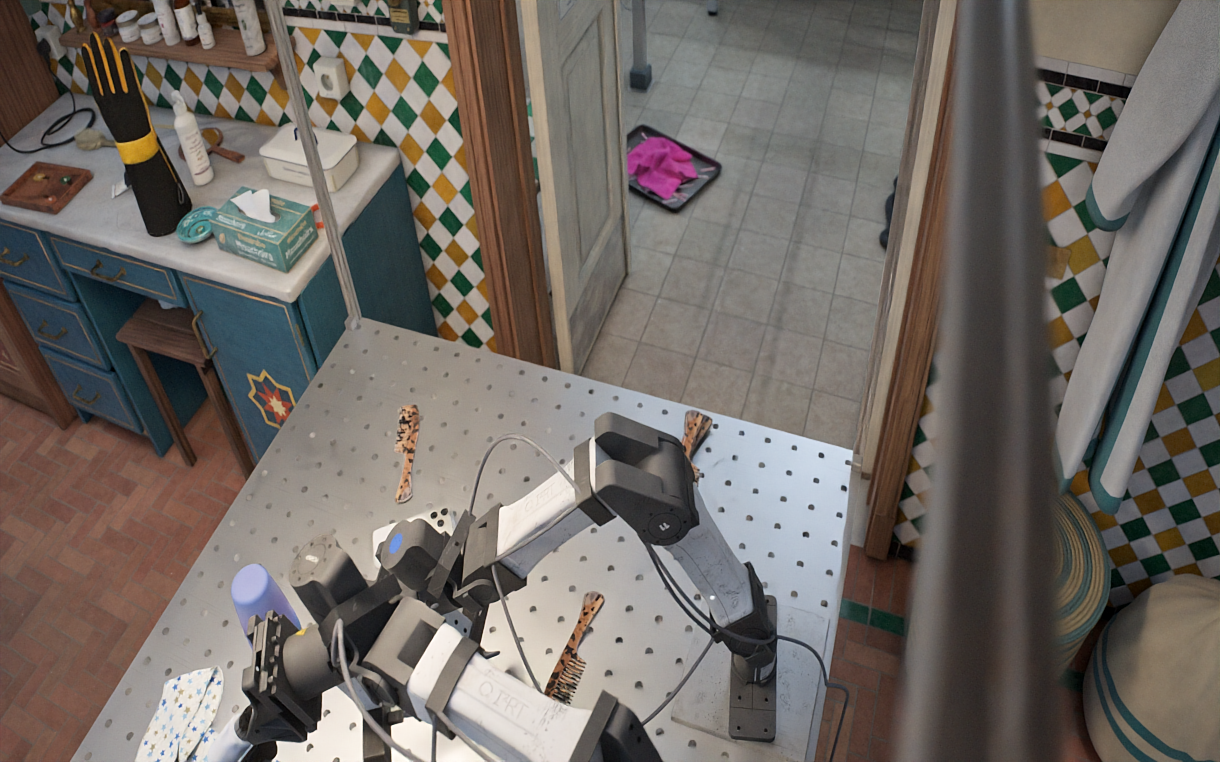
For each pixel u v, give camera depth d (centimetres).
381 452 154.4
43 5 226.1
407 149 205.6
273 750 91.0
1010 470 13.9
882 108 358.8
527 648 128.7
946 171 154.0
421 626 77.0
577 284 252.9
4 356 256.9
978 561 12.4
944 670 11.4
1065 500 176.2
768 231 309.8
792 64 385.4
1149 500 179.4
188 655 130.2
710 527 102.4
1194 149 121.7
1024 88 20.6
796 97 367.1
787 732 116.6
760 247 304.4
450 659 74.0
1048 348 15.0
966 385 14.5
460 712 72.0
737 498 143.5
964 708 11.0
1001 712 11.4
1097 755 184.8
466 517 107.2
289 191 198.1
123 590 229.2
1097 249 152.0
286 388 199.9
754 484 145.1
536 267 231.2
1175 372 159.4
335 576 75.8
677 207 317.4
